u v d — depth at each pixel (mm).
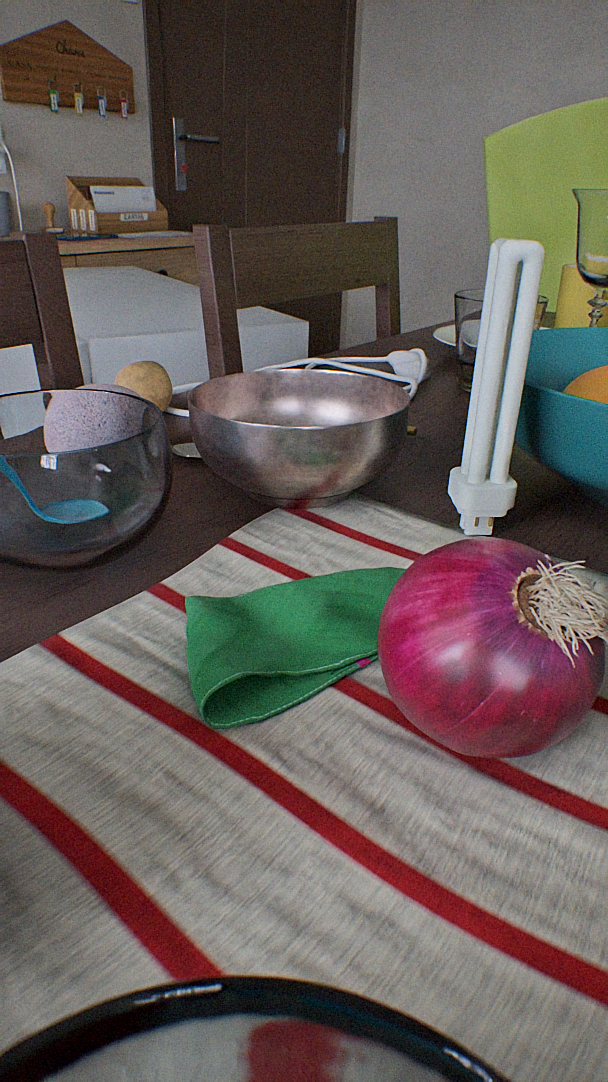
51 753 258
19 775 249
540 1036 177
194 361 975
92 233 1829
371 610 343
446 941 198
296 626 327
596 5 2218
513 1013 182
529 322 367
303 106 2566
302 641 317
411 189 2780
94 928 199
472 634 226
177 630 329
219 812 237
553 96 2374
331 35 2572
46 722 273
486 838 230
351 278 1002
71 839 226
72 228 1933
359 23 2667
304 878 215
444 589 237
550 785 251
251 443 402
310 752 262
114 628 330
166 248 1880
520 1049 174
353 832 231
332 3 2530
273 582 371
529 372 556
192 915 204
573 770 257
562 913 207
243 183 2449
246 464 410
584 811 241
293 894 210
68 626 333
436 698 232
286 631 324
